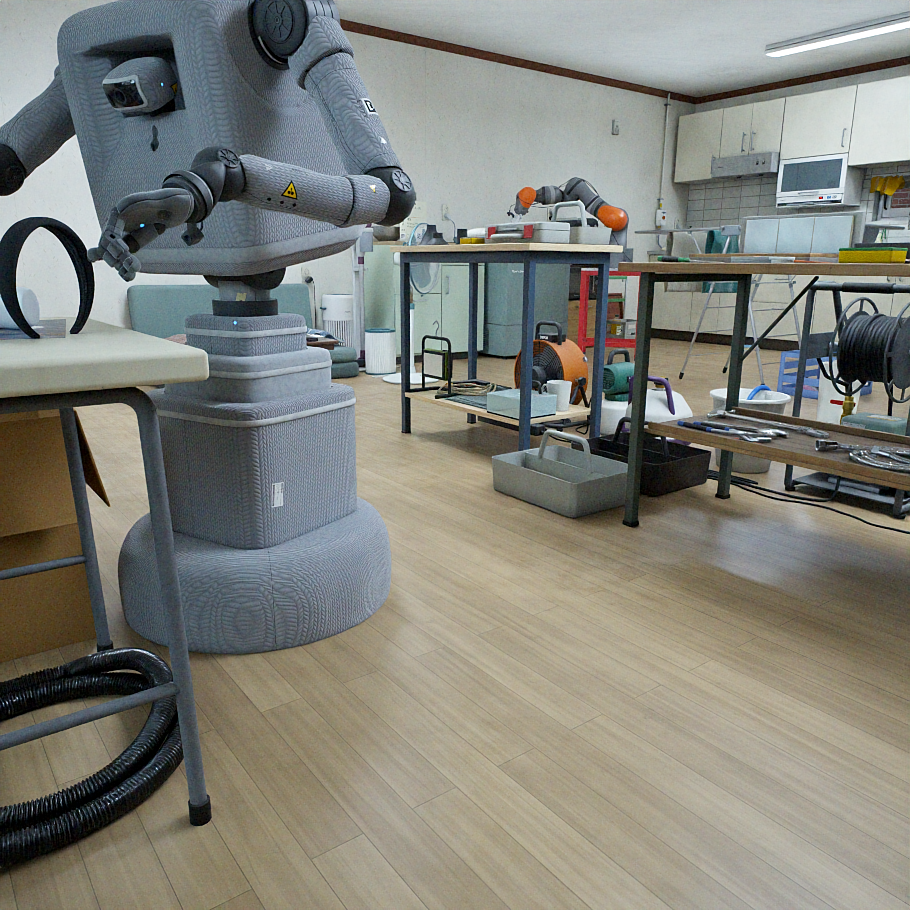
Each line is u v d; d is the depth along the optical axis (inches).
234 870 35.83
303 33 46.07
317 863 36.29
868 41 215.14
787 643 57.83
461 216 237.10
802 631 59.75
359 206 44.31
